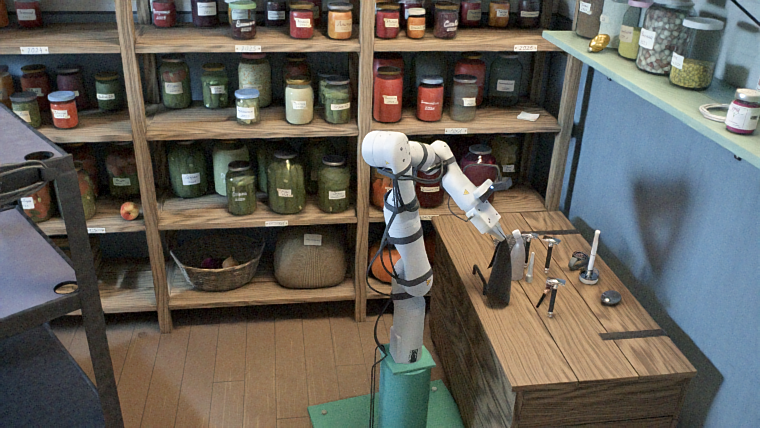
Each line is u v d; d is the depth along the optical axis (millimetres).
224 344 2691
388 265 2810
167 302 2676
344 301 2989
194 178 2685
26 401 2092
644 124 2175
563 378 1749
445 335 2496
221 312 2886
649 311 2187
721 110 1532
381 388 2086
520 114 2656
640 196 2216
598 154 2499
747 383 1726
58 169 1607
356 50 2328
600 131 2476
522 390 1729
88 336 1851
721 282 1818
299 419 2334
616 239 2388
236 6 2262
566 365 1796
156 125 2438
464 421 2270
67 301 1772
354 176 2931
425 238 3012
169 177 2839
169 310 2712
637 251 2248
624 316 2008
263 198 2750
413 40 2403
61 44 2204
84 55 2614
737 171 1736
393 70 2473
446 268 2442
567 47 2097
